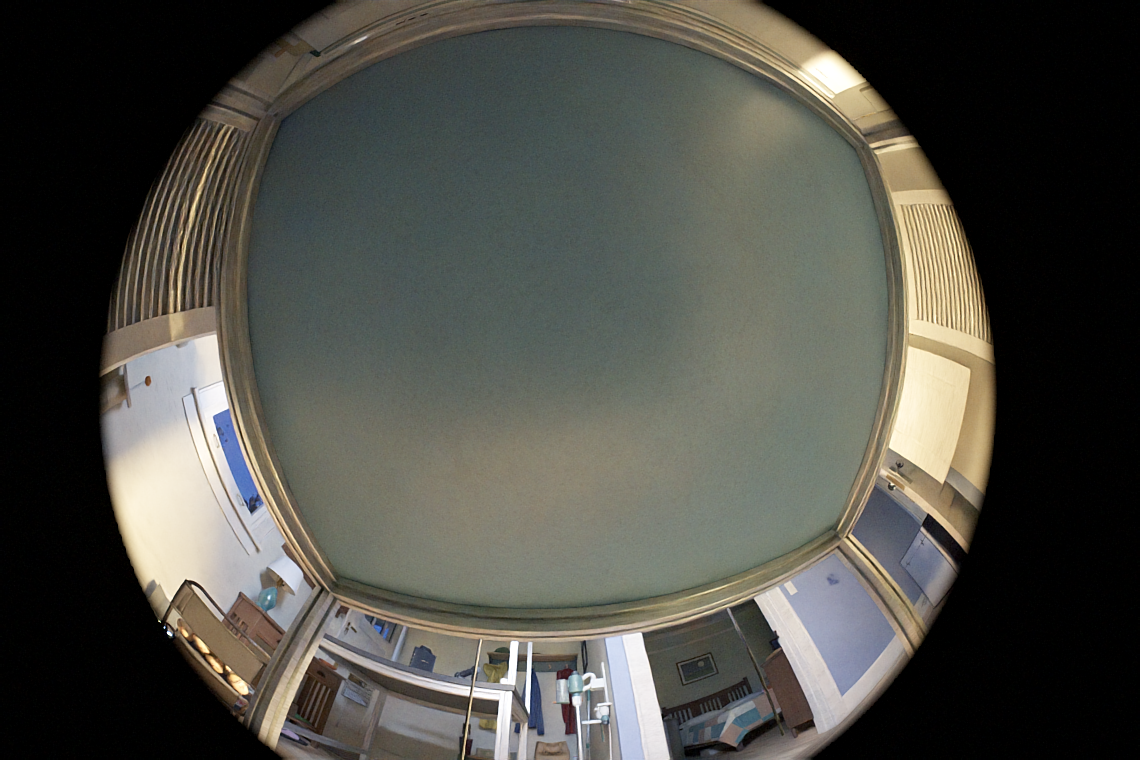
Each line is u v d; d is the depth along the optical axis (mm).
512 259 238
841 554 316
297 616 251
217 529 565
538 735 1129
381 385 272
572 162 207
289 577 864
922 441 270
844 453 310
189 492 430
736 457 300
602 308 251
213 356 690
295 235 213
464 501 314
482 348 262
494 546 337
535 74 165
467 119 187
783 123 152
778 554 377
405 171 204
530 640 349
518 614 373
